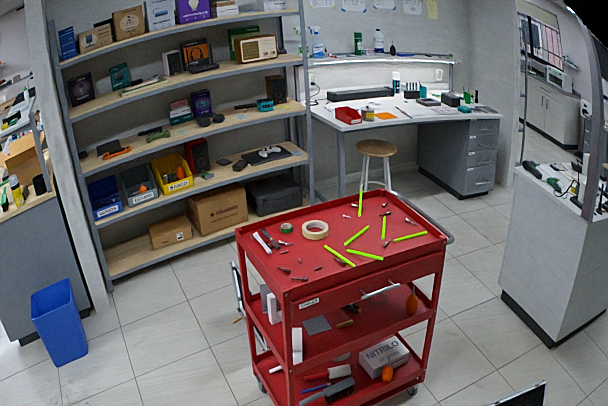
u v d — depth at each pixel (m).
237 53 2.566
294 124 3.355
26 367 2.771
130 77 2.623
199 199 3.141
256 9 2.539
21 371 2.756
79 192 2.831
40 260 2.605
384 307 2.027
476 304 2.771
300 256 1.744
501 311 2.716
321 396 2.104
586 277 2.139
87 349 2.779
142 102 2.785
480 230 3.334
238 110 2.953
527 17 4.285
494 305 2.756
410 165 4.003
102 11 2.188
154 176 3.085
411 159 3.977
